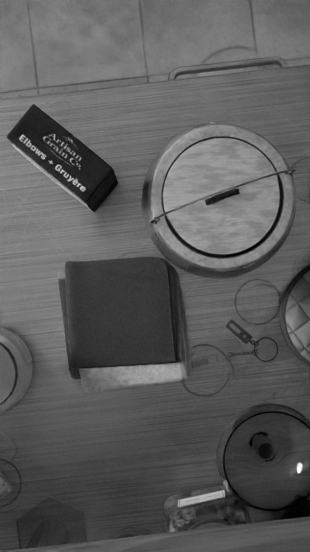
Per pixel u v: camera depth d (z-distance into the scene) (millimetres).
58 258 1543
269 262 1543
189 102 1543
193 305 1543
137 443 1543
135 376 1526
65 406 1543
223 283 1543
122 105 1543
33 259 1543
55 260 1543
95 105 1543
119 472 1543
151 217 1376
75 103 1543
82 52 2403
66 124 1543
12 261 1543
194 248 1366
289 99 1543
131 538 995
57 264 1543
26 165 1543
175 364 1524
